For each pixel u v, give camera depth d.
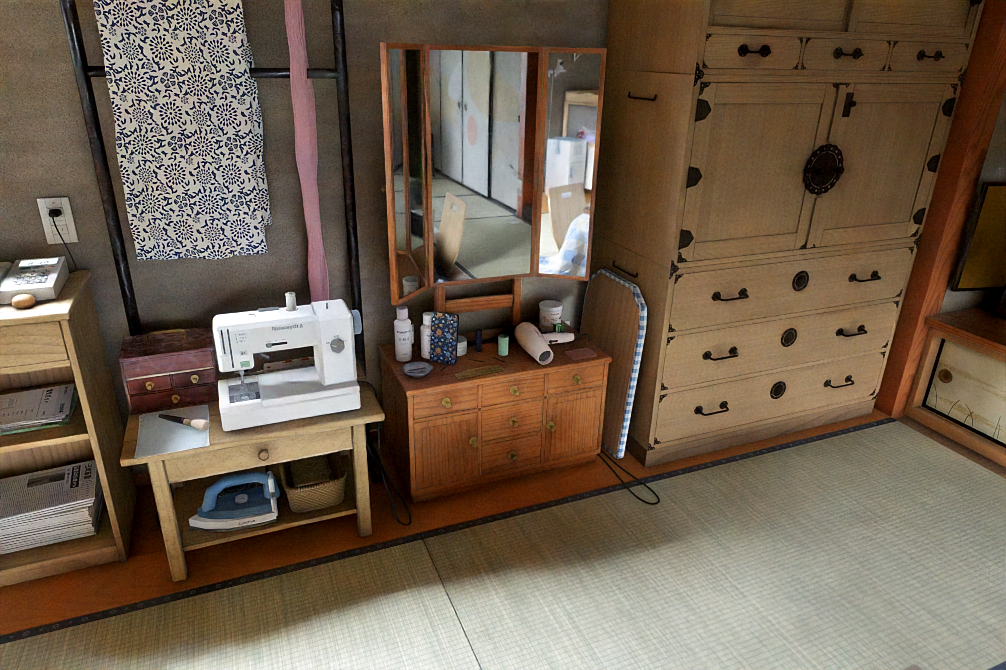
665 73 1.883
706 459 2.311
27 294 1.535
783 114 1.934
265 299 2.047
